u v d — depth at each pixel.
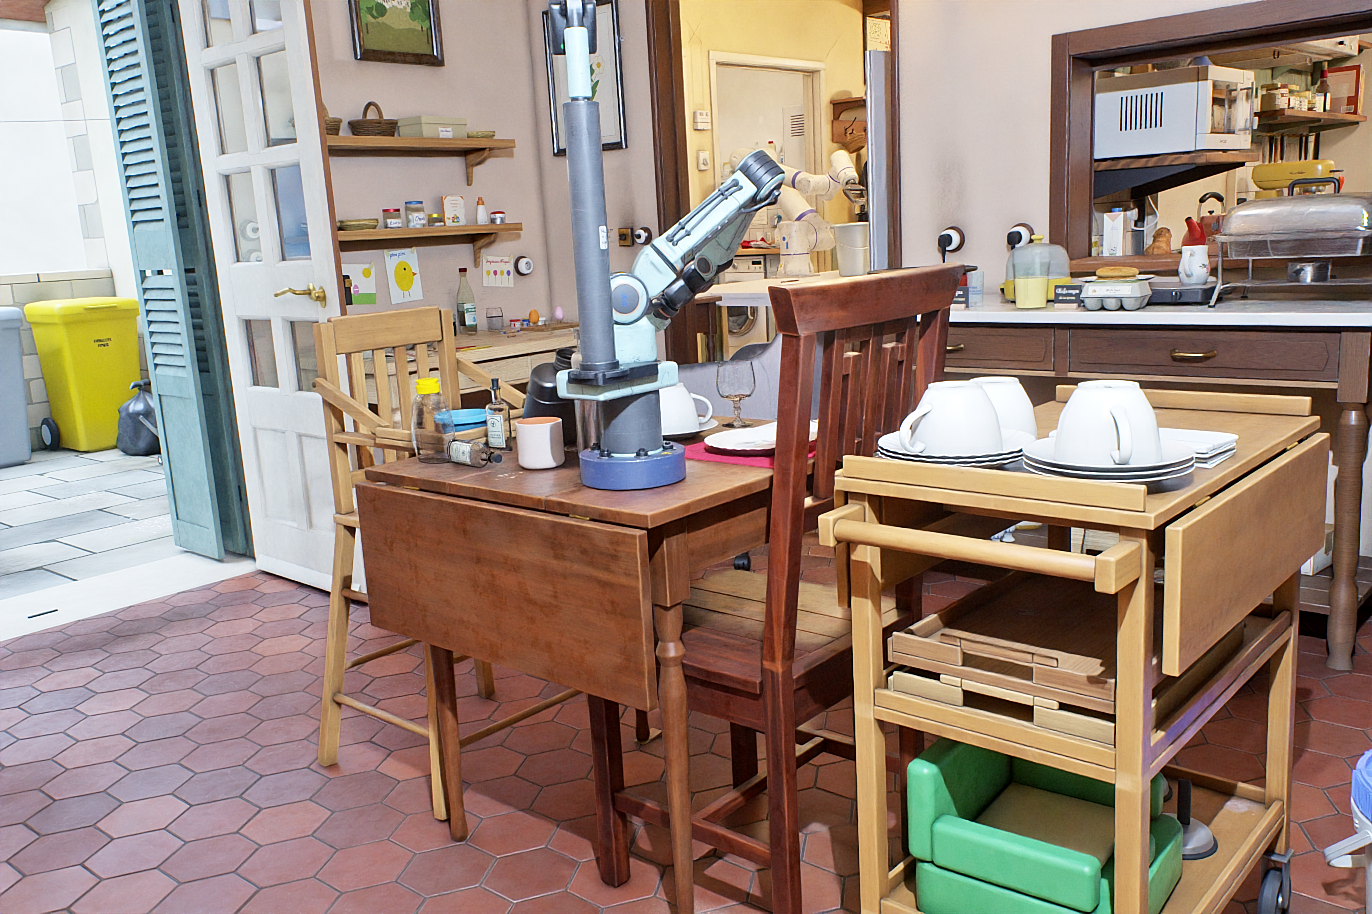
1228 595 1.409
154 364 4.438
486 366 4.221
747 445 2.087
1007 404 1.628
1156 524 1.263
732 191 1.829
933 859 1.575
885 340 3.528
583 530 1.728
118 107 4.263
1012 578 1.813
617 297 1.801
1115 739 1.377
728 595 2.185
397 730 2.820
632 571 1.675
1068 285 3.151
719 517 1.845
